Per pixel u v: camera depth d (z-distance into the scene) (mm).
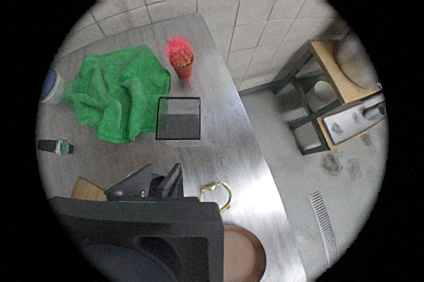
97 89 282
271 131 1238
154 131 331
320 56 761
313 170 1183
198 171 321
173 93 358
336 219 1100
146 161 320
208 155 329
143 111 319
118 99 341
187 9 449
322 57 760
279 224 304
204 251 76
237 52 742
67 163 307
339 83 728
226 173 323
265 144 1211
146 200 87
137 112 300
